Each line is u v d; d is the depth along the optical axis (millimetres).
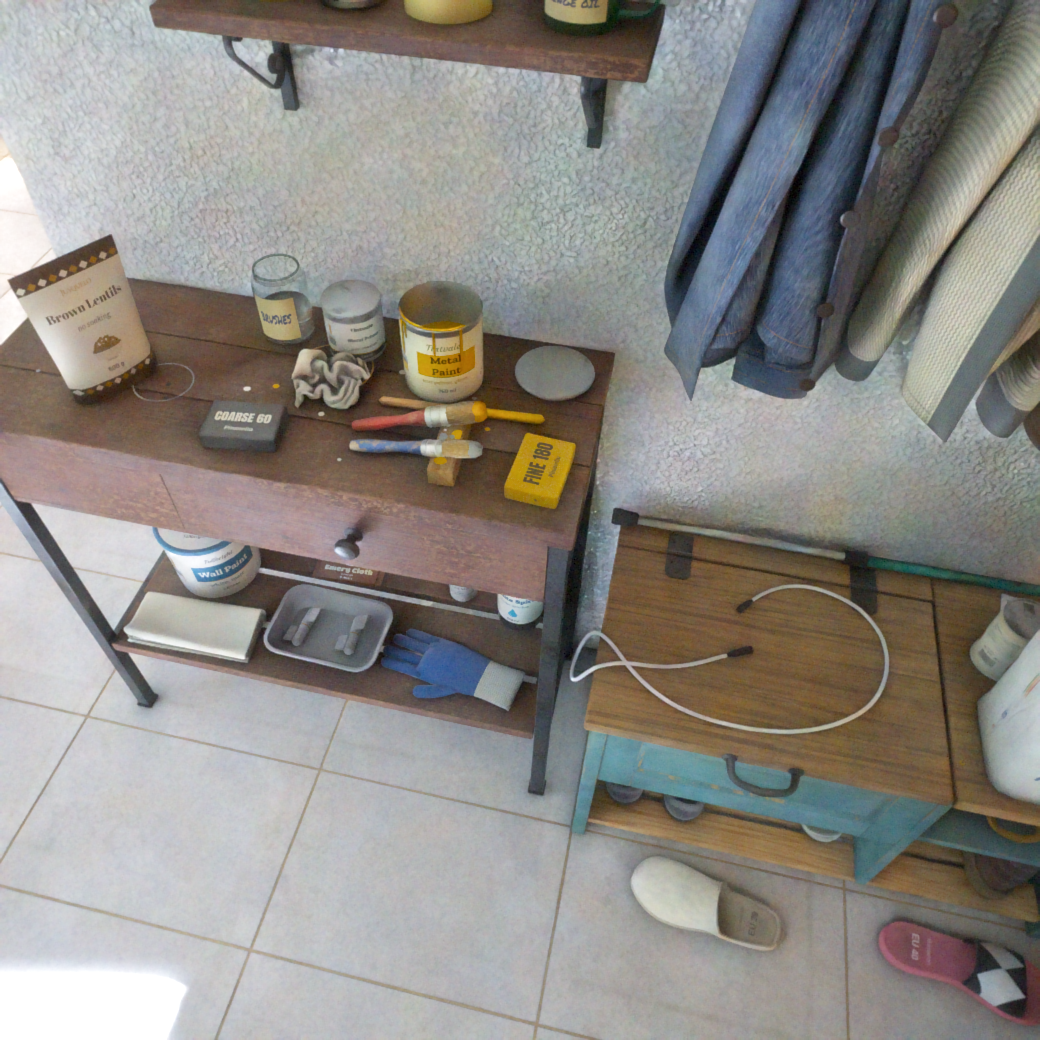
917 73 710
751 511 1408
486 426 1104
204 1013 1381
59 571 1366
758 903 1483
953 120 841
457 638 1561
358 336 1141
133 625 1528
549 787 1635
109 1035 1359
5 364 1166
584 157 1011
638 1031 1375
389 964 1432
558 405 1132
